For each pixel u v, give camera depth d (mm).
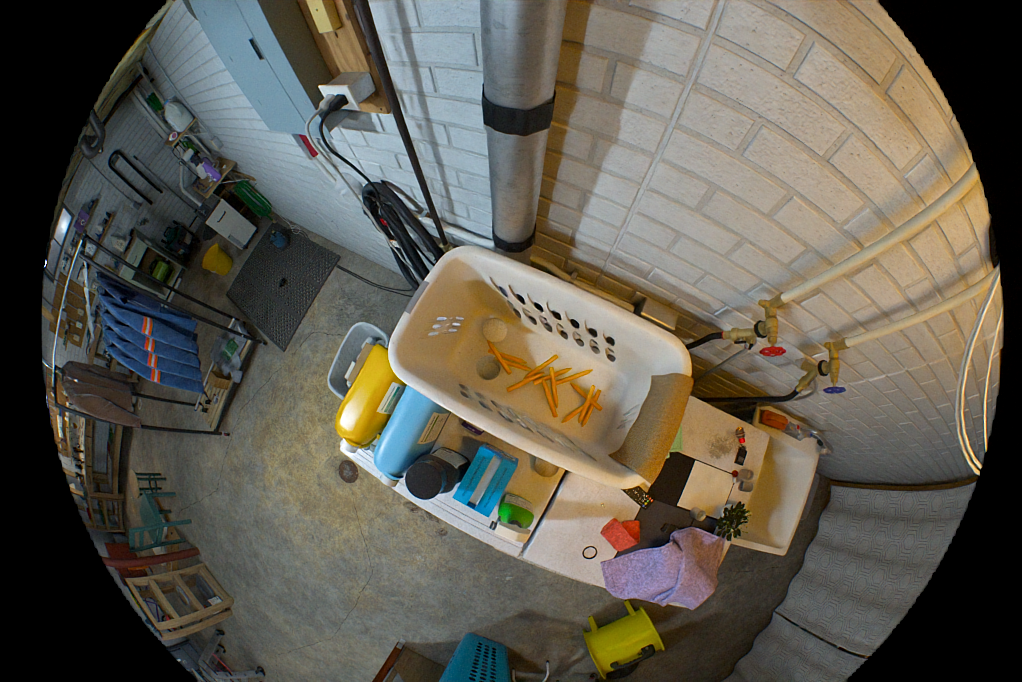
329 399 1845
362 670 1147
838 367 451
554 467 770
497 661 1108
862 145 188
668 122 365
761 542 832
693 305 765
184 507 1449
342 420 660
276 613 1246
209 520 1455
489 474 734
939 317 218
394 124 629
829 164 251
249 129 916
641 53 282
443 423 816
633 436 658
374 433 696
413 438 656
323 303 2068
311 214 1768
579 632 1341
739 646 1137
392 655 1131
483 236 1009
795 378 763
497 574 1501
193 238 2299
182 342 1075
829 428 885
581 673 1206
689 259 614
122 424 715
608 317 666
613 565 721
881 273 299
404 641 1292
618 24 257
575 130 463
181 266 2154
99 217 909
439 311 751
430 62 425
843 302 414
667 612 1351
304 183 1273
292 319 2021
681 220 529
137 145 1082
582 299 662
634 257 724
